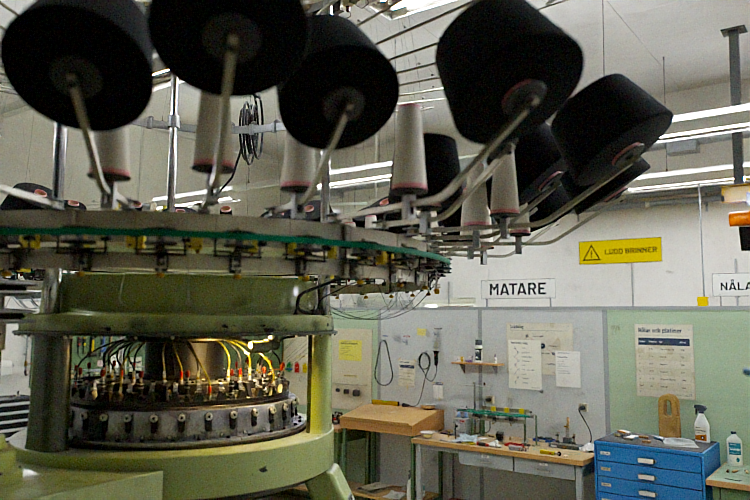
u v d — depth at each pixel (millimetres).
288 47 979
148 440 1789
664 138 5357
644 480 4807
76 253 1388
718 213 7998
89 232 1357
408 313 6720
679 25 6528
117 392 1876
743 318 5035
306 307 2033
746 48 7079
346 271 1604
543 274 9165
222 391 1874
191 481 1683
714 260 7981
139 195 9780
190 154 10556
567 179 2052
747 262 7786
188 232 1385
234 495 1725
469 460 5528
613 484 4924
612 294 8618
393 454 6687
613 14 6291
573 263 8940
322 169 1288
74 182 8996
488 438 5854
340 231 1614
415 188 1361
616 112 1491
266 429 1942
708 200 7982
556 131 1604
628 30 6633
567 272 8976
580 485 5000
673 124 5143
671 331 5301
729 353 5069
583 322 5708
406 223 1638
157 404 1820
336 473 2045
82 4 1041
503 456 5362
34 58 1079
